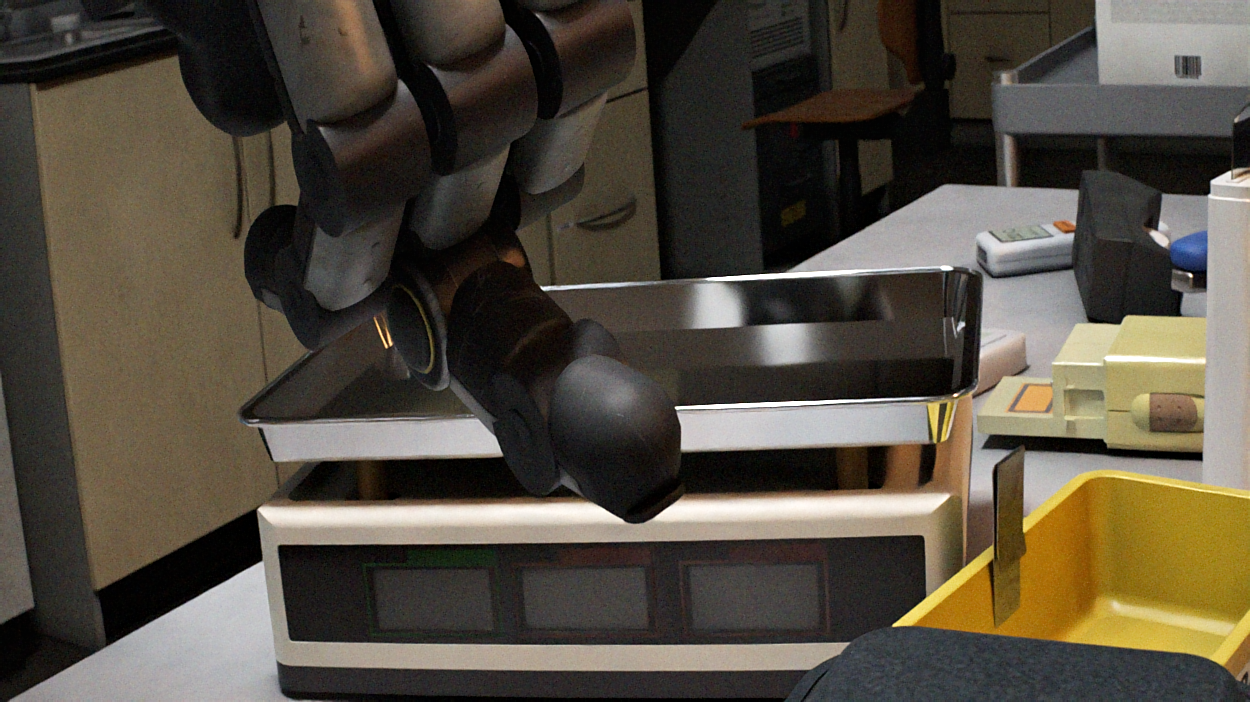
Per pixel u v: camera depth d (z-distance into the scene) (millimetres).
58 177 2964
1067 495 725
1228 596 708
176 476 3240
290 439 744
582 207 4309
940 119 4370
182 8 411
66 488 3076
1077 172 6209
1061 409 936
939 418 682
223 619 849
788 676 705
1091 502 741
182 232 3224
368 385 843
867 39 5579
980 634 369
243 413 750
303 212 387
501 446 411
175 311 3219
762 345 837
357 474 763
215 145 3283
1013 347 1072
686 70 5114
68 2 3644
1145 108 1566
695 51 5084
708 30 5044
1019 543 682
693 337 862
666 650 714
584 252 4326
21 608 3008
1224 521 706
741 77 5012
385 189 374
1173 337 934
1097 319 1152
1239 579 703
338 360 847
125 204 3101
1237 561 703
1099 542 744
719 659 710
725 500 700
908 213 1538
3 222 3037
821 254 1427
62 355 3004
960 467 712
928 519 679
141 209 3134
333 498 770
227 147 3310
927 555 682
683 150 5176
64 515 3098
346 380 849
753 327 868
